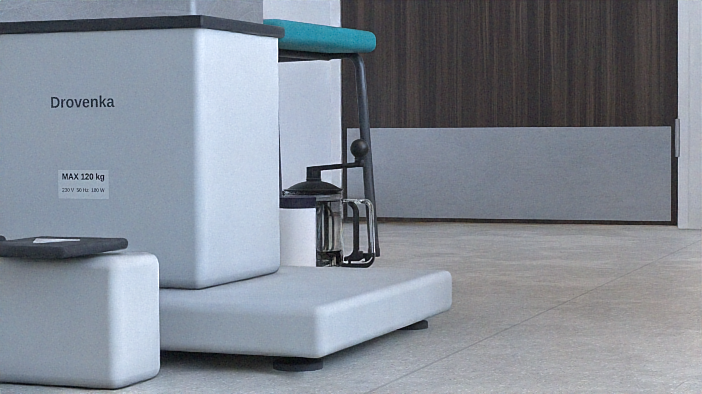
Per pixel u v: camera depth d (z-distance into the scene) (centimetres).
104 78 191.1
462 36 436.6
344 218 451.0
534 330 207.7
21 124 195.5
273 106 206.7
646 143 419.9
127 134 190.3
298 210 283.6
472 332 206.1
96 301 160.8
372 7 445.4
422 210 442.6
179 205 188.3
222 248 192.5
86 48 191.8
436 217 441.3
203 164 187.7
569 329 208.5
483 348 190.9
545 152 429.6
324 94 446.2
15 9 196.8
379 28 444.9
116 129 190.8
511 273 290.7
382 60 445.0
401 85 443.4
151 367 167.0
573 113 426.6
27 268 163.5
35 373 163.7
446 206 440.1
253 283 196.1
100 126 191.6
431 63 440.0
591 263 311.2
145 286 165.6
